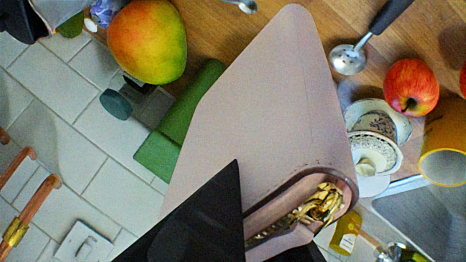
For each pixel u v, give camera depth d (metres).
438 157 0.391
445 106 0.358
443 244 0.751
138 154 0.555
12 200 0.512
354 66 0.414
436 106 0.372
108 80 0.669
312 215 0.078
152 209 0.622
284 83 0.116
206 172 0.133
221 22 0.478
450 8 0.282
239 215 0.080
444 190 0.747
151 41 0.440
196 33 0.523
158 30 0.437
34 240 0.508
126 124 0.656
